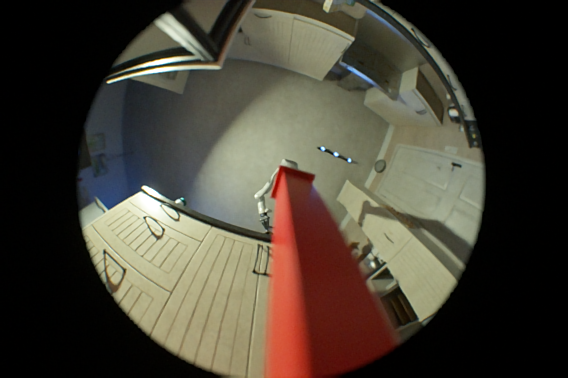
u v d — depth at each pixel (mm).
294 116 1853
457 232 422
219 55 211
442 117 697
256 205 2494
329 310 60
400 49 471
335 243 142
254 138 1990
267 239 617
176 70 1012
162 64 182
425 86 608
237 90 1660
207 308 225
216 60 213
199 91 1607
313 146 2044
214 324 186
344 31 501
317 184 2318
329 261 112
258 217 2616
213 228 563
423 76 551
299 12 462
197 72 1448
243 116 1841
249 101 1746
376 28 413
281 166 403
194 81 1515
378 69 789
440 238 604
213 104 1729
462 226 383
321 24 504
